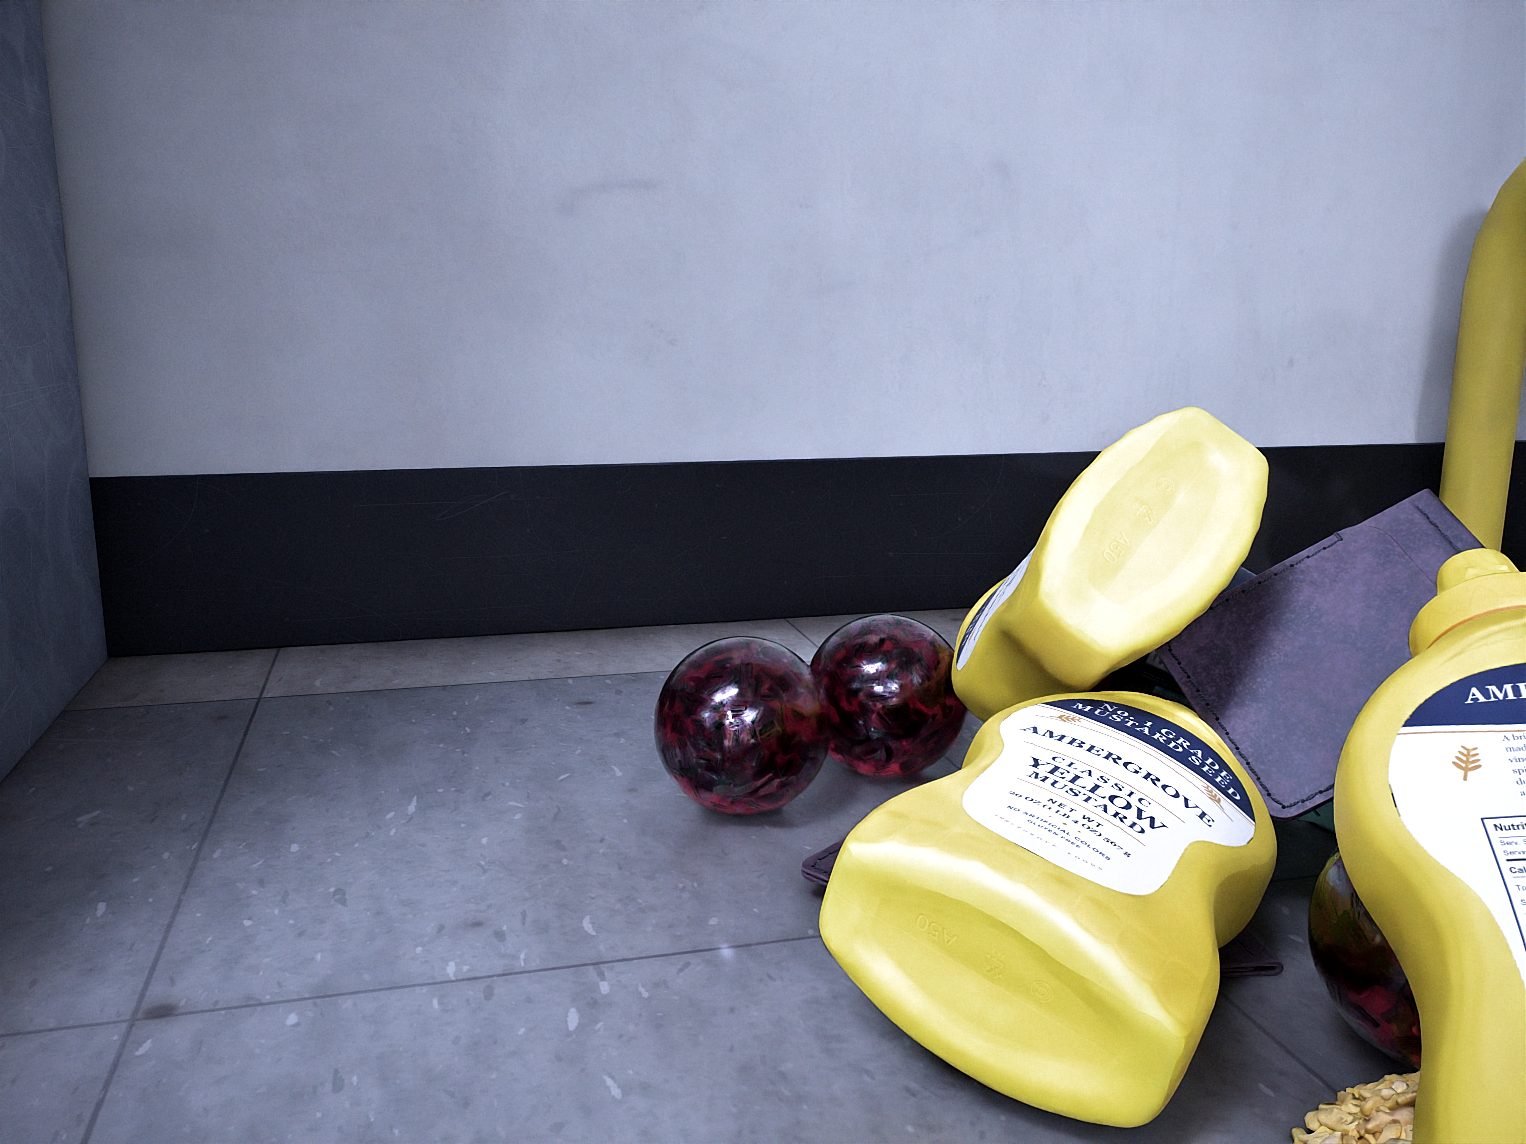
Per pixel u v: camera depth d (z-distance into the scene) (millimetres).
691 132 739
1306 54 826
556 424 754
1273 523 887
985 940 303
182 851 464
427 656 721
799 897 431
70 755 562
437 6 692
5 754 536
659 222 745
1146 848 335
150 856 460
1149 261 828
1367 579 429
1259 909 424
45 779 533
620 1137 306
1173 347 845
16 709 553
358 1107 317
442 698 645
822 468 797
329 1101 320
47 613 604
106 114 664
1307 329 867
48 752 565
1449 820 270
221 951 393
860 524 811
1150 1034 285
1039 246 807
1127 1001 286
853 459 801
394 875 446
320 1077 329
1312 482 888
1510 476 930
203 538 714
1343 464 892
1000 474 828
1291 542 894
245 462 715
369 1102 319
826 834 482
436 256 718
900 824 323
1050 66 785
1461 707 287
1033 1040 303
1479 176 876
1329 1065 337
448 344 730
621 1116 314
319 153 693
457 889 435
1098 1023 293
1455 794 273
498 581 761
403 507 738
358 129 695
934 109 772
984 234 796
